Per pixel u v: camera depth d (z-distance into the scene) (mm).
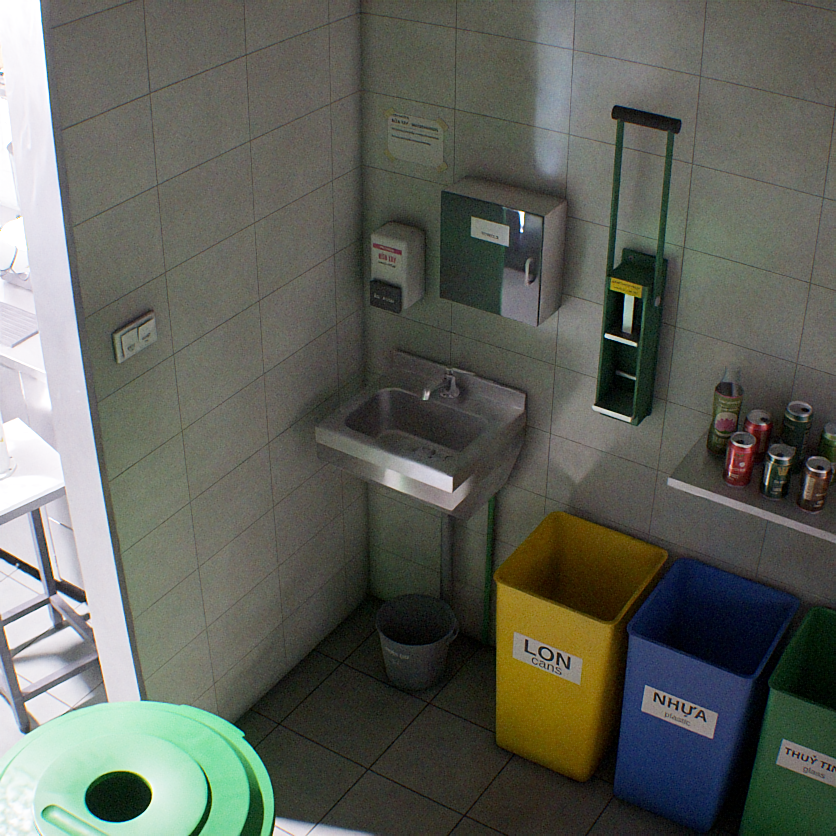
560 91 2771
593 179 2830
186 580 3063
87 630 3565
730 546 3080
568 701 3135
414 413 3320
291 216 2991
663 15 2547
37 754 2369
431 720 3471
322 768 3315
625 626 3036
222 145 2693
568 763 3255
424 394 3178
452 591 3714
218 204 2745
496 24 2778
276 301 3044
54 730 2427
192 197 2663
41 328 2547
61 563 3723
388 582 3854
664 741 3013
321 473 3462
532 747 3305
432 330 3301
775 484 2655
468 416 3226
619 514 3232
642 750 3072
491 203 2872
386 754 3362
